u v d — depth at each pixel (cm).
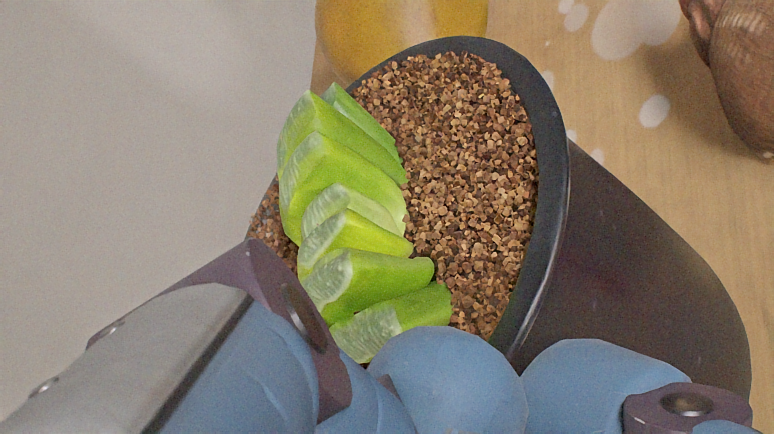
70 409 5.7
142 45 45.1
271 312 9.0
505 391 12.6
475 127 22.7
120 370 6.4
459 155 23.0
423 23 37.8
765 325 28.1
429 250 22.6
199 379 6.7
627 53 35.8
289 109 50.4
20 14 41.1
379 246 21.9
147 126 43.9
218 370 7.0
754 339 28.1
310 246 21.7
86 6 43.6
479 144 22.5
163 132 44.4
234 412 6.6
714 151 31.6
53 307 38.2
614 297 22.1
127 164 42.6
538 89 21.7
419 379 12.4
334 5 38.8
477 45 23.7
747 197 30.1
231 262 9.4
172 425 5.8
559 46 38.4
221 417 6.4
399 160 24.7
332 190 22.5
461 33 38.4
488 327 20.4
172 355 6.8
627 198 24.1
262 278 9.3
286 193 23.0
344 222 21.3
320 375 9.3
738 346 26.2
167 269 42.4
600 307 21.8
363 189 23.3
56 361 37.6
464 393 12.3
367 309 20.4
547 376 15.0
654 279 23.3
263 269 9.5
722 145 31.4
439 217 23.0
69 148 40.8
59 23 42.3
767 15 27.2
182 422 6.0
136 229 41.9
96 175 41.3
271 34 51.1
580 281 21.4
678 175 32.2
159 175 43.6
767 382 27.4
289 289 9.8
